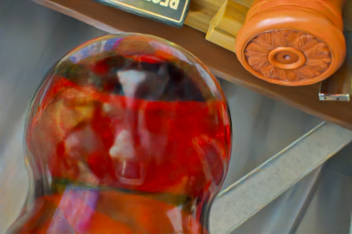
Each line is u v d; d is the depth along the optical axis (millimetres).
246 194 537
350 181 2812
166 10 471
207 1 493
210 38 505
